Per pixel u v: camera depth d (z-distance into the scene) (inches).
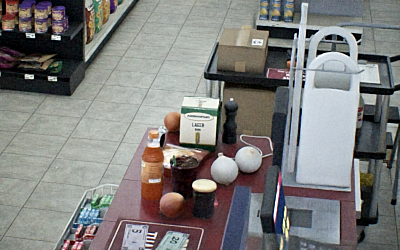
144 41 306.79
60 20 253.90
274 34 314.53
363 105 190.94
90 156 223.19
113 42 304.76
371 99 264.32
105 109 251.07
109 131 237.46
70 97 258.33
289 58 186.49
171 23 326.59
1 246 182.65
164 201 117.54
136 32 315.59
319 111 124.91
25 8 254.29
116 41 305.83
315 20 315.97
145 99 258.83
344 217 119.93
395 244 187.93
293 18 317.25
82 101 255.88
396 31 327.20
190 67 284.61
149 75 276.86
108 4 304.26
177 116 142.91
